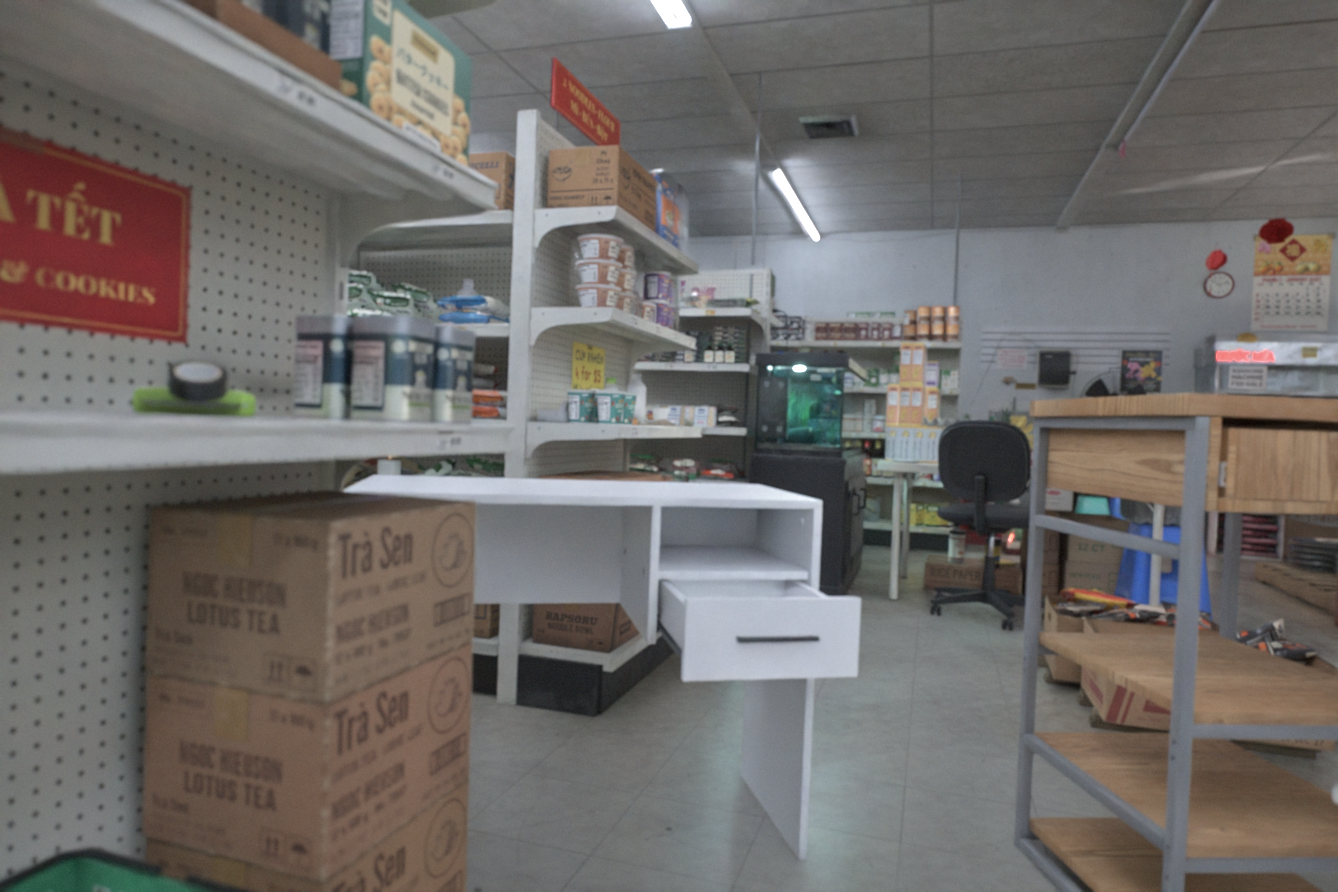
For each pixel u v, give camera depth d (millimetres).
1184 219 7851
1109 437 1582
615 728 2435
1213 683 1487
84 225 934
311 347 1039
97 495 964
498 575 1956
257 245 1173
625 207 2617
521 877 1627
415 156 1041
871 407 6685
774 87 5178
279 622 926
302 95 851
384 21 998
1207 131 5617
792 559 1831
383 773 1007
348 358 1040
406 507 1075
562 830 1819
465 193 1143
